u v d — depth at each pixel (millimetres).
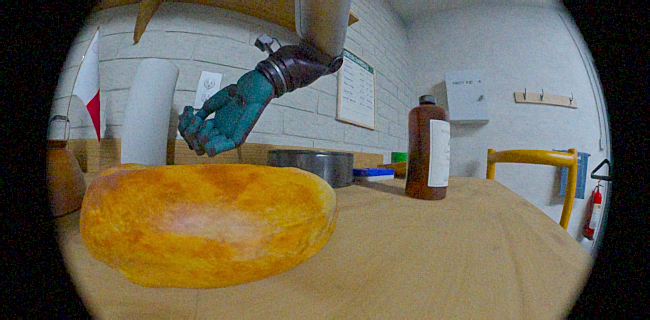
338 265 77
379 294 53
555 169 394
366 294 54
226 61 370
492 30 661
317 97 621
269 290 53
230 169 55
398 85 1120
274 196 57
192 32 269
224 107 189
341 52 208
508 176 791
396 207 186
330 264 77
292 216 57
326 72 226
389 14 1107
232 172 54
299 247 53
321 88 626
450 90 1060
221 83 375
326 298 52
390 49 1050
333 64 215
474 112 923
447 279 53
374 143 899
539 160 343
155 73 147
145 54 180
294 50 190
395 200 220
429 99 226
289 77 187
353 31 745
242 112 180
